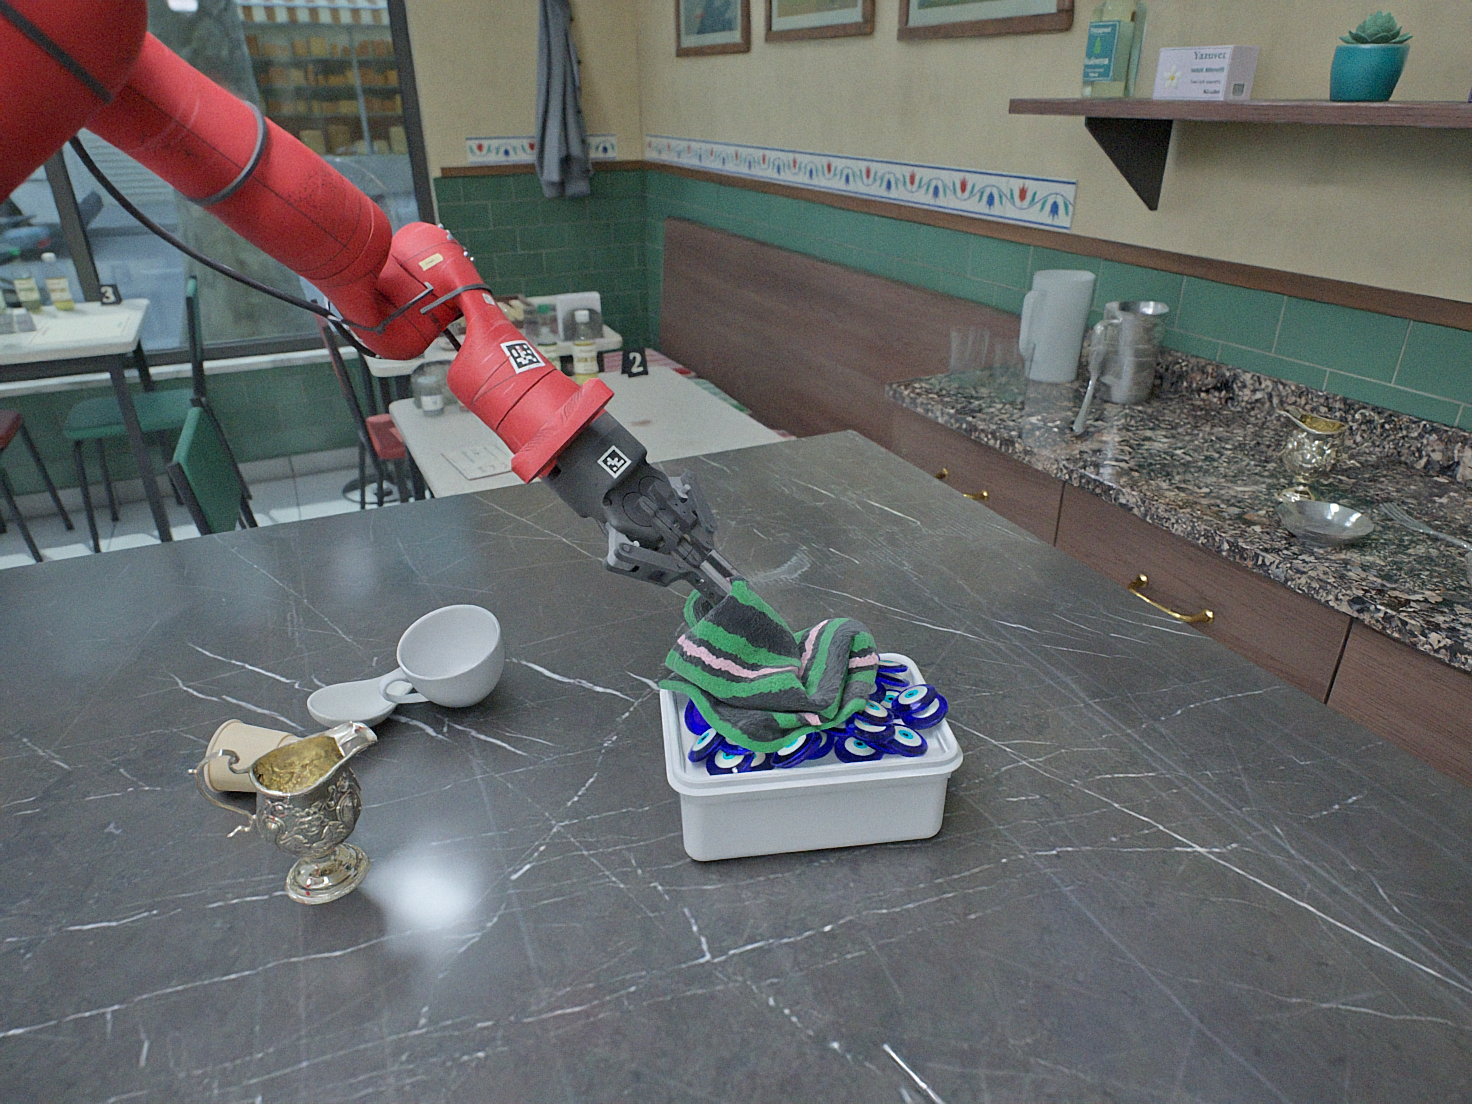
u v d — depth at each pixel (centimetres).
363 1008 62.1
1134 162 162.5
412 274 68.0
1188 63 141.5
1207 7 154.3
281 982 63.9
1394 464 138.2
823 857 74.2
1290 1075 57.7
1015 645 102.2
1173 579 127.2
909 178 232.1
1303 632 111.4
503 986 63.6
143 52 50.0
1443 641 95.8
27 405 327.4
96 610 109.6
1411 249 133.9
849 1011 61.8
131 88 49.8
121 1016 61.6
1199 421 156.2
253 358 356.3
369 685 91.5
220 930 67.9
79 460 288.9
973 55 204.7
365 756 85.5
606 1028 60.7
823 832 73.1
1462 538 115.6
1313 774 82.9
